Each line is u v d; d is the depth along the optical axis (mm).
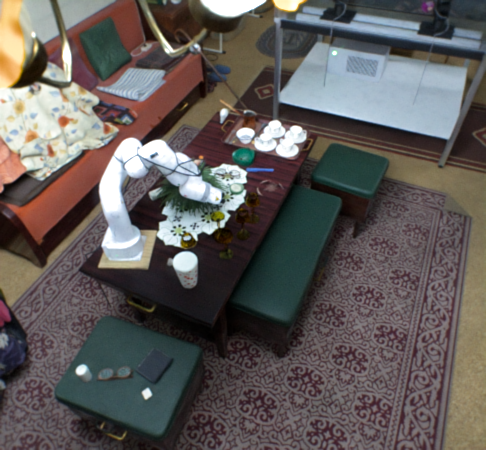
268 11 4824
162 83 2917
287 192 1959
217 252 1691
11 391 1923
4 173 1949
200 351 1606
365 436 1763
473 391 1884
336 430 1781
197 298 1547
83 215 2609
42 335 2110
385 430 1777
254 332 1884
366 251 2426
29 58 391
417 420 1801
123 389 1500
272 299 1740
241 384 1922
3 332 1754
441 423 1790
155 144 1389
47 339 2095
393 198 2715
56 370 1986
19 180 2197
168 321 1988
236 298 1752
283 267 1847
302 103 3089
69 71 544
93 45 2798
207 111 3455
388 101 3083
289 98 3139
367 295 2227
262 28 4517
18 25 288
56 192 2282
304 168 2934
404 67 3419
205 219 1814
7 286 2323
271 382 1925
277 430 1786
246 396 1885
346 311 2165
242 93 3632
